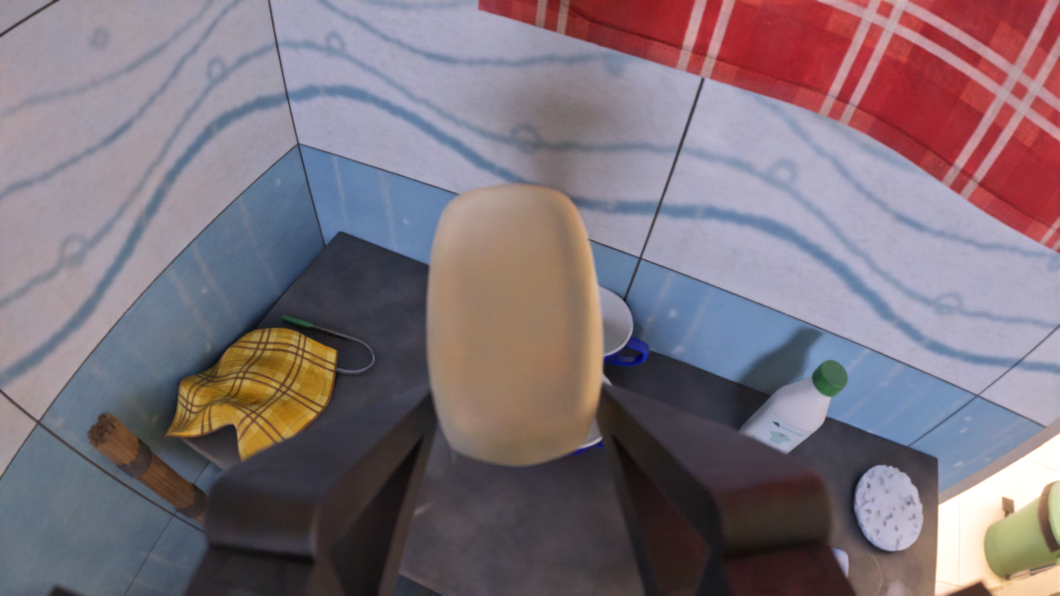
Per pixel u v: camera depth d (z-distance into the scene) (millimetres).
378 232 682
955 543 1180
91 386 403
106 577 454
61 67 272
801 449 563
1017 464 1355
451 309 119
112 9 293
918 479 540
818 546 67
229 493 67
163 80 379
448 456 527
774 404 492
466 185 556
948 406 493
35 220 298
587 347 116
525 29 397
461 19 409
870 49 176
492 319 119
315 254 745
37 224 301
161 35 354
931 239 372
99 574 441
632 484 114
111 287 402
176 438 553
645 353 561
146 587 533
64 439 376
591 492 517
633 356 590
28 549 332
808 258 447
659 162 443
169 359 511
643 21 202
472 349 117
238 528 65
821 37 180
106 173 357
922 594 443
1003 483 1308
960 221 347
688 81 377
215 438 503
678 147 426
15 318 299
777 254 460
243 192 549
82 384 391
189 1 364
